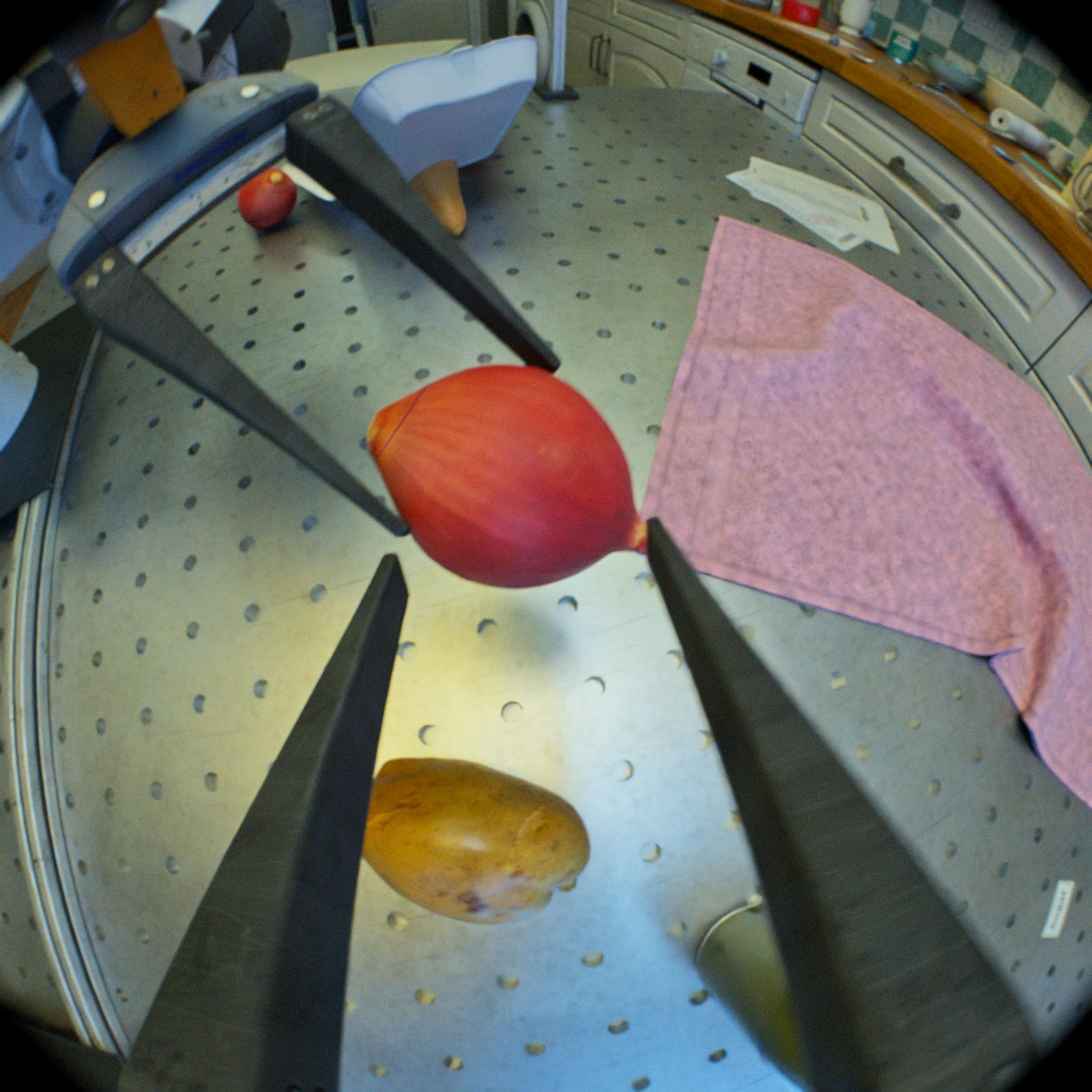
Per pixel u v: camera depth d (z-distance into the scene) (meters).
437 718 0.280
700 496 0.331
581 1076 0.194
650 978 0.222
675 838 0.255
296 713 0.278
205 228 0.485
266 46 0.160
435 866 0.185
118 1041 0.158
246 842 0.055
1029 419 0.382
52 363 0.355
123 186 0.090
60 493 0.331
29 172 0.082
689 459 0.342
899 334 0.370
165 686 0.279
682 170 0.518
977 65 0.506
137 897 0.220
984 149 0.351
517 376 0.136
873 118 0.503
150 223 0.106
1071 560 0.319
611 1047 0.203
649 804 0.263
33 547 0.286
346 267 0.430
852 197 0.531
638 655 0.296
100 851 0.229
